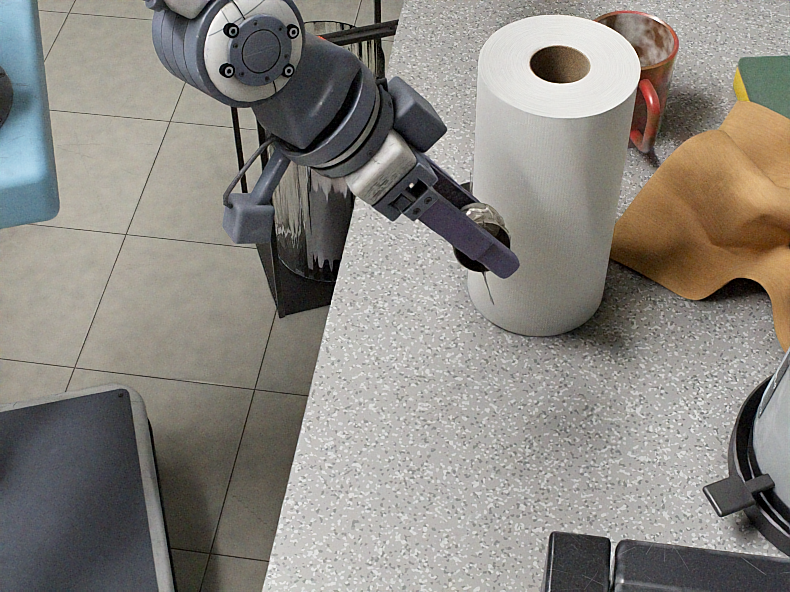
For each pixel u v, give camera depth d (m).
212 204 2.418
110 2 2.814
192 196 2.432
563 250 0.969
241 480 2.032
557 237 0.958
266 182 0.771
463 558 0.918
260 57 0.683
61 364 2.179
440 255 1.103
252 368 2.172
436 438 0.984
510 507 0.944
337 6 2.800
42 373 2.167
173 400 2.131
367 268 1.094
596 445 0.979
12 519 1.731
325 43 0.723
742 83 1.210
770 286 1.021
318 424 0.992
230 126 2.556
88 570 1.681
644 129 1.171
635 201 1.119
